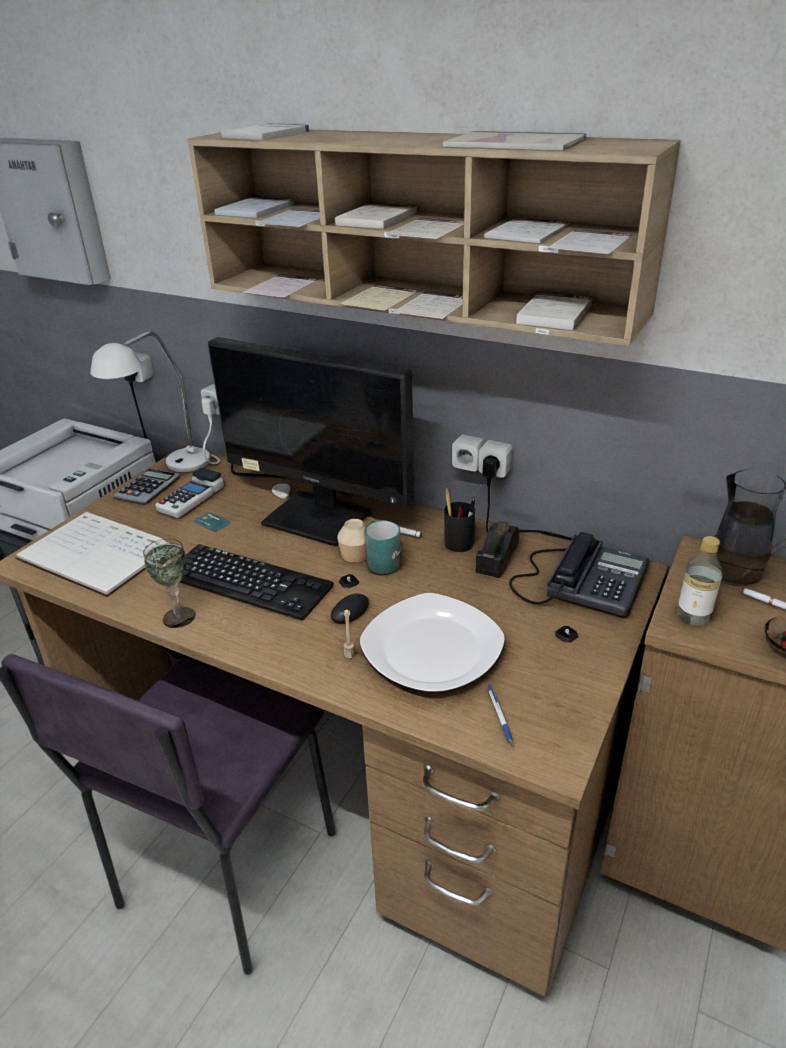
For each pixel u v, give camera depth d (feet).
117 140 6.063
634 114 4.294
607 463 5.446
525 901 4.775
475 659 4.776
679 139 4.251
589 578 5.311
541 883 4.601
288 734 5.465
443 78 4.677
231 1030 5.304
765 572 4.988
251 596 5.352
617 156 3.870
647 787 5.213
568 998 5.411
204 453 6.899
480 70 4.556
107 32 5.621
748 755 4.675
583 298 4.770
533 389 5.432
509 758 4.156
